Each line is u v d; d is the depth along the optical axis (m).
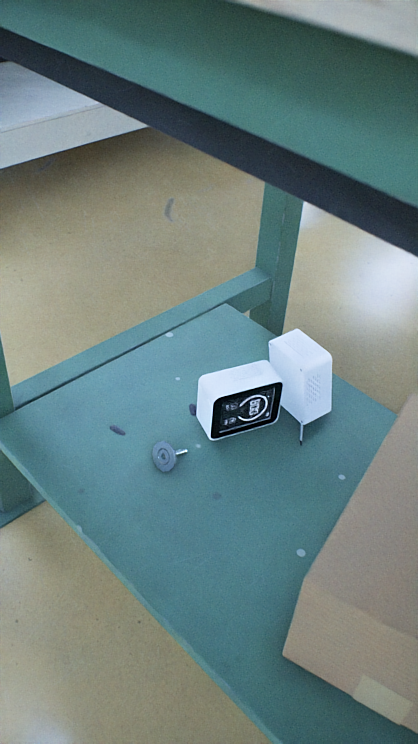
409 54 0.237
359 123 0.266
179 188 1.811
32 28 0.408
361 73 0.255
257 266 1.169
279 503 0.780
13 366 1.221
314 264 1.551
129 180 1.831
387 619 0.522
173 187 1.813
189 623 0.659
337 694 0.613
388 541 0.579
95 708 0.771
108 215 1.673
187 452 0.832
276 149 0.356
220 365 0.963
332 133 0.278
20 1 0.405
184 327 1.026
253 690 0.612
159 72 0.340
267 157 0.363
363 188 0.325
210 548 0.728
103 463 0.811
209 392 0.809
